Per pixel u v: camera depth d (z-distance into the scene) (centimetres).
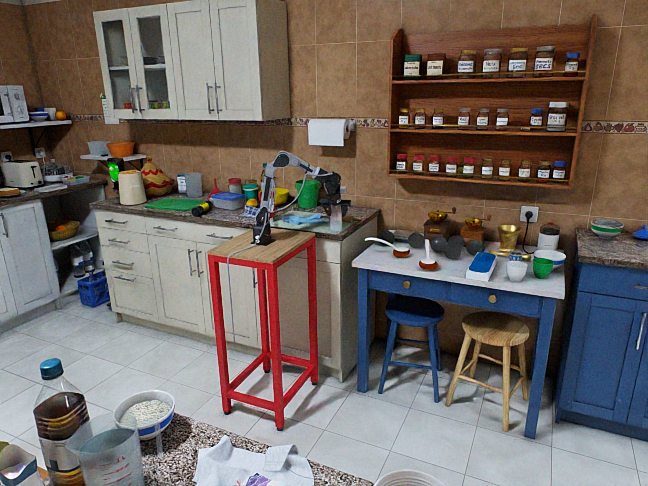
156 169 318.6
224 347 225.7
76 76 355.1
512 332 222.2
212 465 95.4
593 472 198.3
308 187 277.5
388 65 252.9
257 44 247.6
